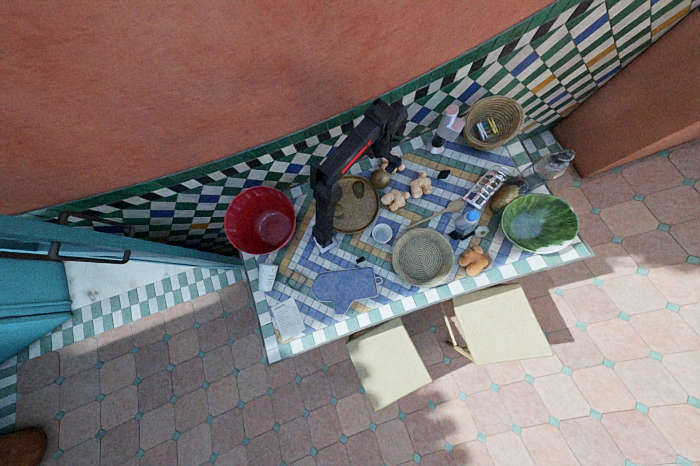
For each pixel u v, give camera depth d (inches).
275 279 42.07
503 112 41.61
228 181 40.63
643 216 66.18
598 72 53.80
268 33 24.03
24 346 74.67
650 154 67.56
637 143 57.44
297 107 31.82
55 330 75.96
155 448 68.22
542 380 62.03
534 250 35.82
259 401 67.26
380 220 42.00
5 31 21.05
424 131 47.19
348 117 36.13
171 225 48.38
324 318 40.10
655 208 66.28
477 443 61.19
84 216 31.84
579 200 67.98
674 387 60.47
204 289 74.05
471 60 35.94
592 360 62.01
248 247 39.68
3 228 26.06
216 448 66.64
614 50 49.17
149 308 74.72
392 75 32.85
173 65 24.25
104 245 32.42
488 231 38.73
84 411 71.52
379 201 41.78
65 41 21.80
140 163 33.09
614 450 59.46
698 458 58.72
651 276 63.93
